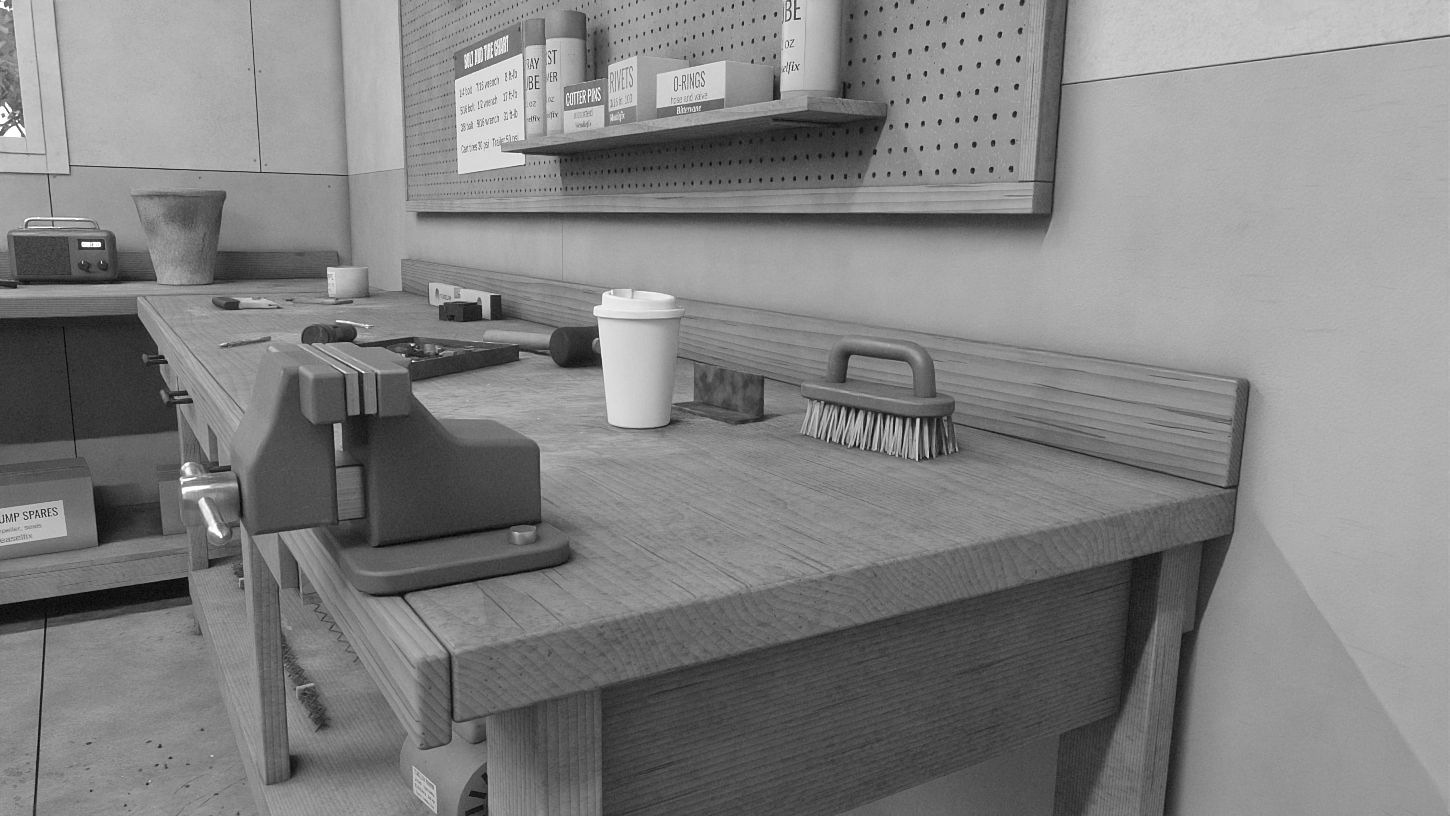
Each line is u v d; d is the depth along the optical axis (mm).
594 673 551
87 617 2800
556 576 609
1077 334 977
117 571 2769
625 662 560
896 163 1129
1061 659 828
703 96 1285
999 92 997
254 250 3344
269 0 3249
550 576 609
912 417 922
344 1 3300
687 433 1025
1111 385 924
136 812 1894
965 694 774
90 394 3167
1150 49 887
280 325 1959
